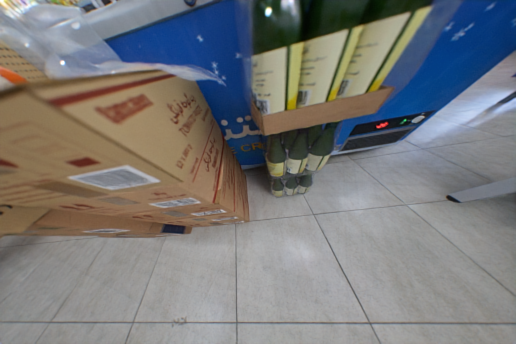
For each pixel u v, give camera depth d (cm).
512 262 34.7
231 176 43.7
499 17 27.8
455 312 31.0
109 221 31.6
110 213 28.5
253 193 70.3
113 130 10.0
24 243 78.5
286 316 35.9
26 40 25.7
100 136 9.4
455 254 38.0
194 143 22.9
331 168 71.9
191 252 54.0
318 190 63.3
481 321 29.4
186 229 57.8
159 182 16.6
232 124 47.7
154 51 28.4
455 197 46.7
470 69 36.8
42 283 57.5
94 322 43.9
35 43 25.9
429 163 61.6
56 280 57.2
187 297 43.4
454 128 74.9
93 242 68.3
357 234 46.6
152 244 60.4
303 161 35.0
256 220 58.8
